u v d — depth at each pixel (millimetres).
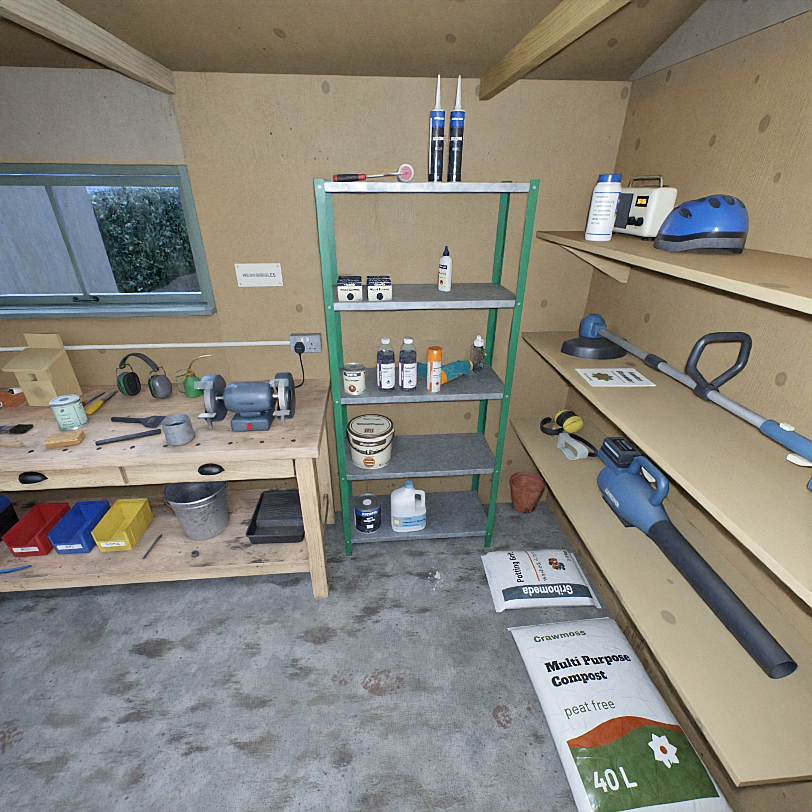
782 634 1097
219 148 1687
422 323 2090
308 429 1720
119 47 1228
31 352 1860
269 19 1401
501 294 1796
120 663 1774
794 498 883
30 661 1782
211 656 1800
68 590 2094
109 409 1871
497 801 1379
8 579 1859
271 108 1640
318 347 2060
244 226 1824
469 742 1523
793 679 997
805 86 1041
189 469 1667
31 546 1941
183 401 1942
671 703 1600
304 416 1818
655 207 1331
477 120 1714
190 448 1593
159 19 1393
